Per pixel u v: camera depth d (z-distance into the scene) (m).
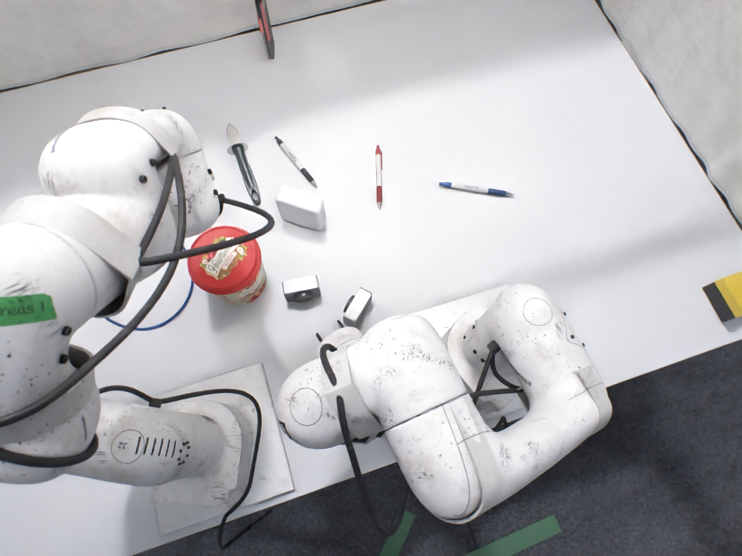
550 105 0.952
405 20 1.020
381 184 0.881
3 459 0.266
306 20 1.016
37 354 0.263
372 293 0.820
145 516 0.703
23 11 0.826
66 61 0.939
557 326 0.501
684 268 0.842
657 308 0.817
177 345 0.786
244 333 0.794
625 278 0.834
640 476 1.417
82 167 0.330
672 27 0.884
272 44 0.962
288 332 0.796
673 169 0.907
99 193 0.337
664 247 0.854
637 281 0.833
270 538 1.352
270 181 0.888
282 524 1.364
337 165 0.901
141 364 0.775
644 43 0.959
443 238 0.855
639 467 1.425
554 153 0.916
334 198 0.878
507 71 0.978
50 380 0.280
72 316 0.283
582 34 1.013
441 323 0.791
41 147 0.906
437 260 0.841
